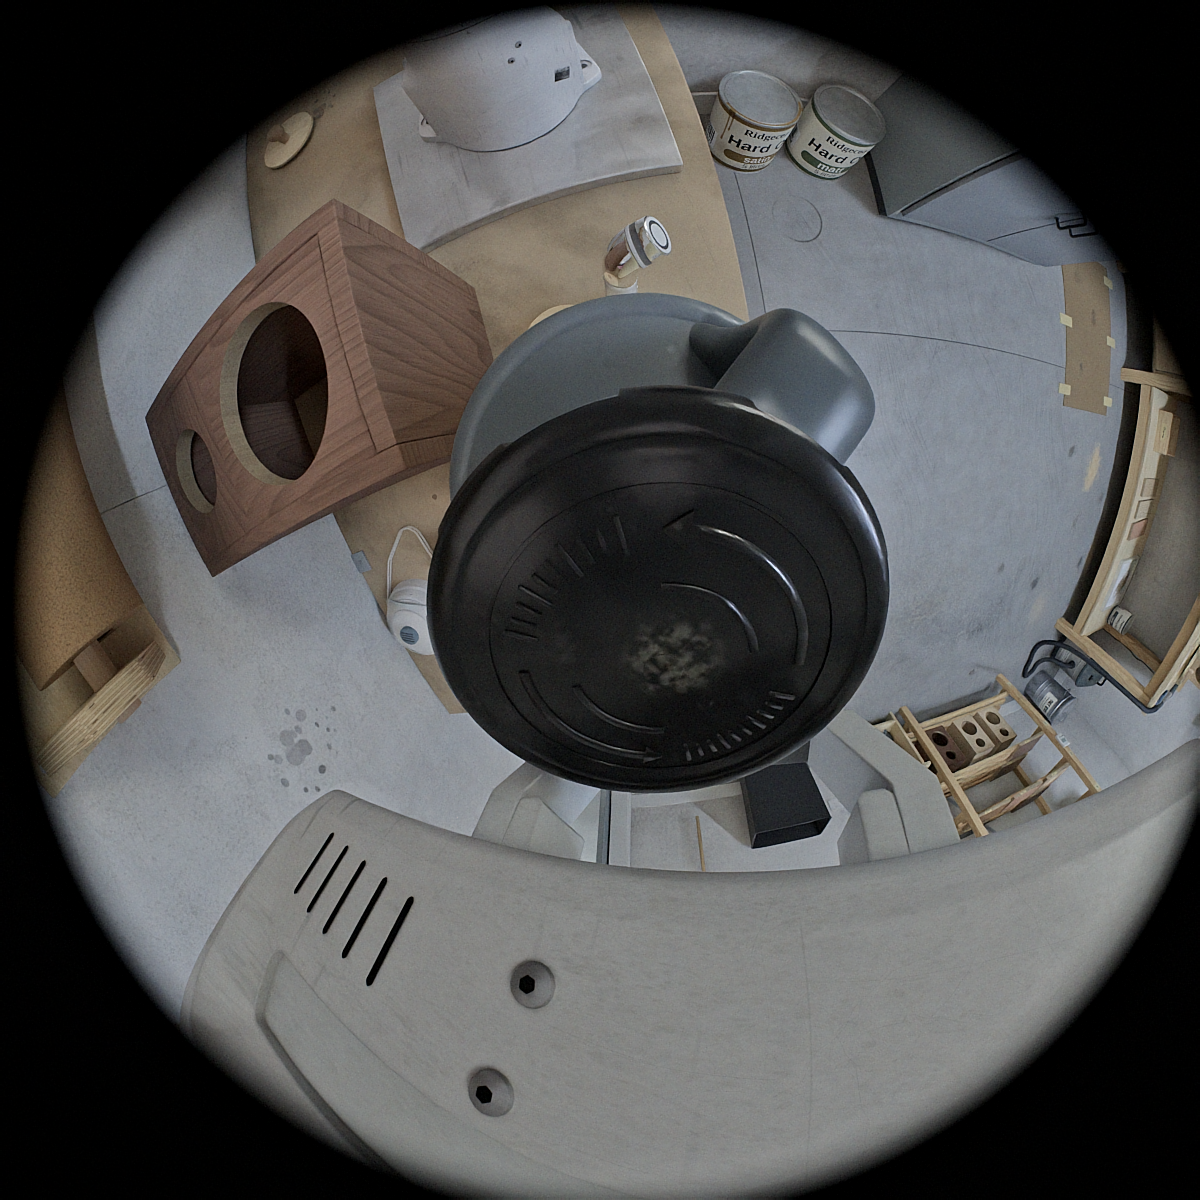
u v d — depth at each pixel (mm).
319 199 140
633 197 187
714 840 1749
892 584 1223
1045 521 968
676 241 212
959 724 1518
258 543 173
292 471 273
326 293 98
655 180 175
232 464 141
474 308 235
